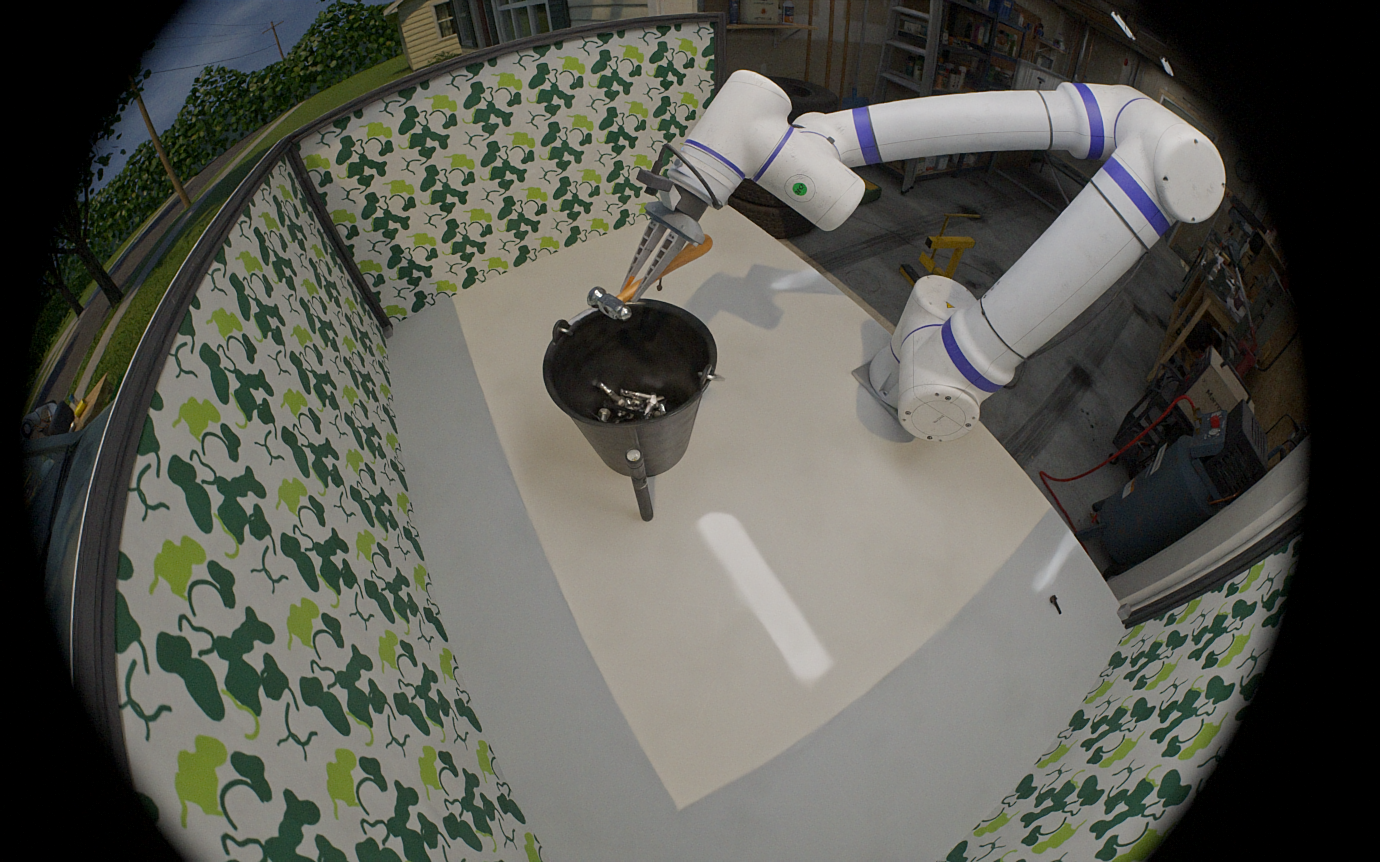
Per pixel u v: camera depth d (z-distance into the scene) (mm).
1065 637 643
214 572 265
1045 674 611
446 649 716
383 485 805
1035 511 814
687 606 779
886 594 760
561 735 654
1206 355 984
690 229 576
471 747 577
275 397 504
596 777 611
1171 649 390
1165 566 689
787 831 536
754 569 810
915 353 757
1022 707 586
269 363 511
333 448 647
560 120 1077
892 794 548
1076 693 568
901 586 765
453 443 1007
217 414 351
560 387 798
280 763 218
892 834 502
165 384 263
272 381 507
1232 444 626
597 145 1194
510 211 1225
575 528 876
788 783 587
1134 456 1471
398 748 405
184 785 104
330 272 901
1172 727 248
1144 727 313
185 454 276
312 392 636
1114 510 1248
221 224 380
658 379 987
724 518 872
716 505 889
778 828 541
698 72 1129
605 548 850
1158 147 222
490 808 495
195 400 313
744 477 920
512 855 444
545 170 1179
